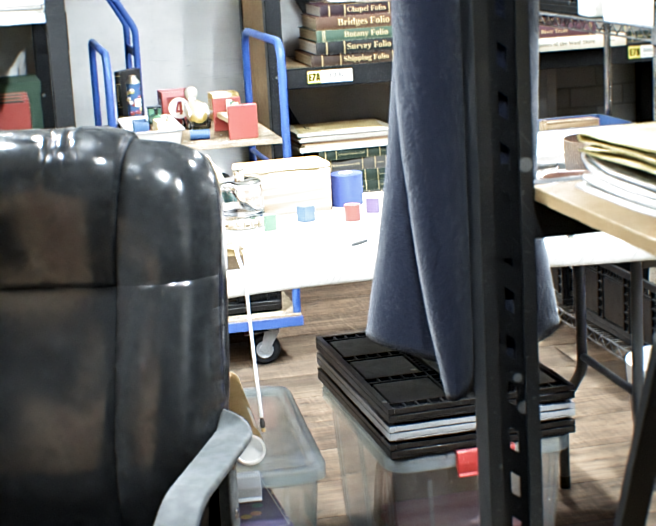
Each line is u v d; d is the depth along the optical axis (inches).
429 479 132.73
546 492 141.05
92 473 81.92
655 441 47.04
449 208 59.75
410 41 58.47
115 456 81.54
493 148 59.46
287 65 226.59
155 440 79.92
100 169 80.41
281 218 126.44
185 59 240.96
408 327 65.15
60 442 82.33
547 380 119.68
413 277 64.57
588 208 53.88
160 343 79.99
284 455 154.95
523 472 62.49
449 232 59.95
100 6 236.50
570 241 111.24
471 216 59.42
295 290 184.82
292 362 187.86
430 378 122.13
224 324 81.66
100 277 81.87
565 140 118.26
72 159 80.82
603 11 164.15
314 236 118.26
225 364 81.61
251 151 206.05
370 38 221.70
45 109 233.50
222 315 81.41
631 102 258.78
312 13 226.96
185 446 79.76
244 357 191.32
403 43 58.71
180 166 80.57
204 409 80.19
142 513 81.37
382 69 222.88
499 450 60.41
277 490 145.44
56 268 82.37
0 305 83.56
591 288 172.81
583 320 133.16
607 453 150.21
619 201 54.44
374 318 65.73
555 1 176.16
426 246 60.11
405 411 114.72
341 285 226.42
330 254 111.55
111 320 81.97
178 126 182.04
